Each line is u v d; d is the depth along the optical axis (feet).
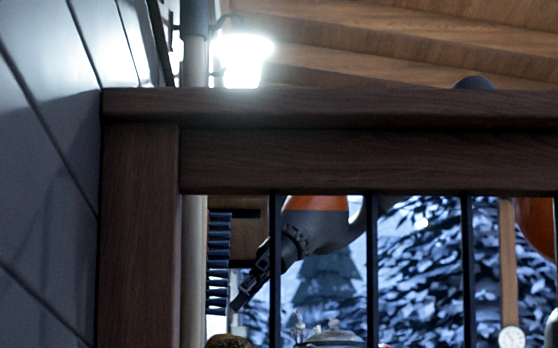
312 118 4.581
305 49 19.621
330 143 4.677
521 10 16.911
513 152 4.656
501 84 19.442
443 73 19.497
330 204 8.187
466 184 4.634
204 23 5.630
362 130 4.685
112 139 4.609
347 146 4.673
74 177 4.025
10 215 2.980
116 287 4.496
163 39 6.831
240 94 4.555
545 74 19.100
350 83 21.062
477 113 4.524
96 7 4.438
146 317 4.471
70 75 3.879
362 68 19.538
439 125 4.641
